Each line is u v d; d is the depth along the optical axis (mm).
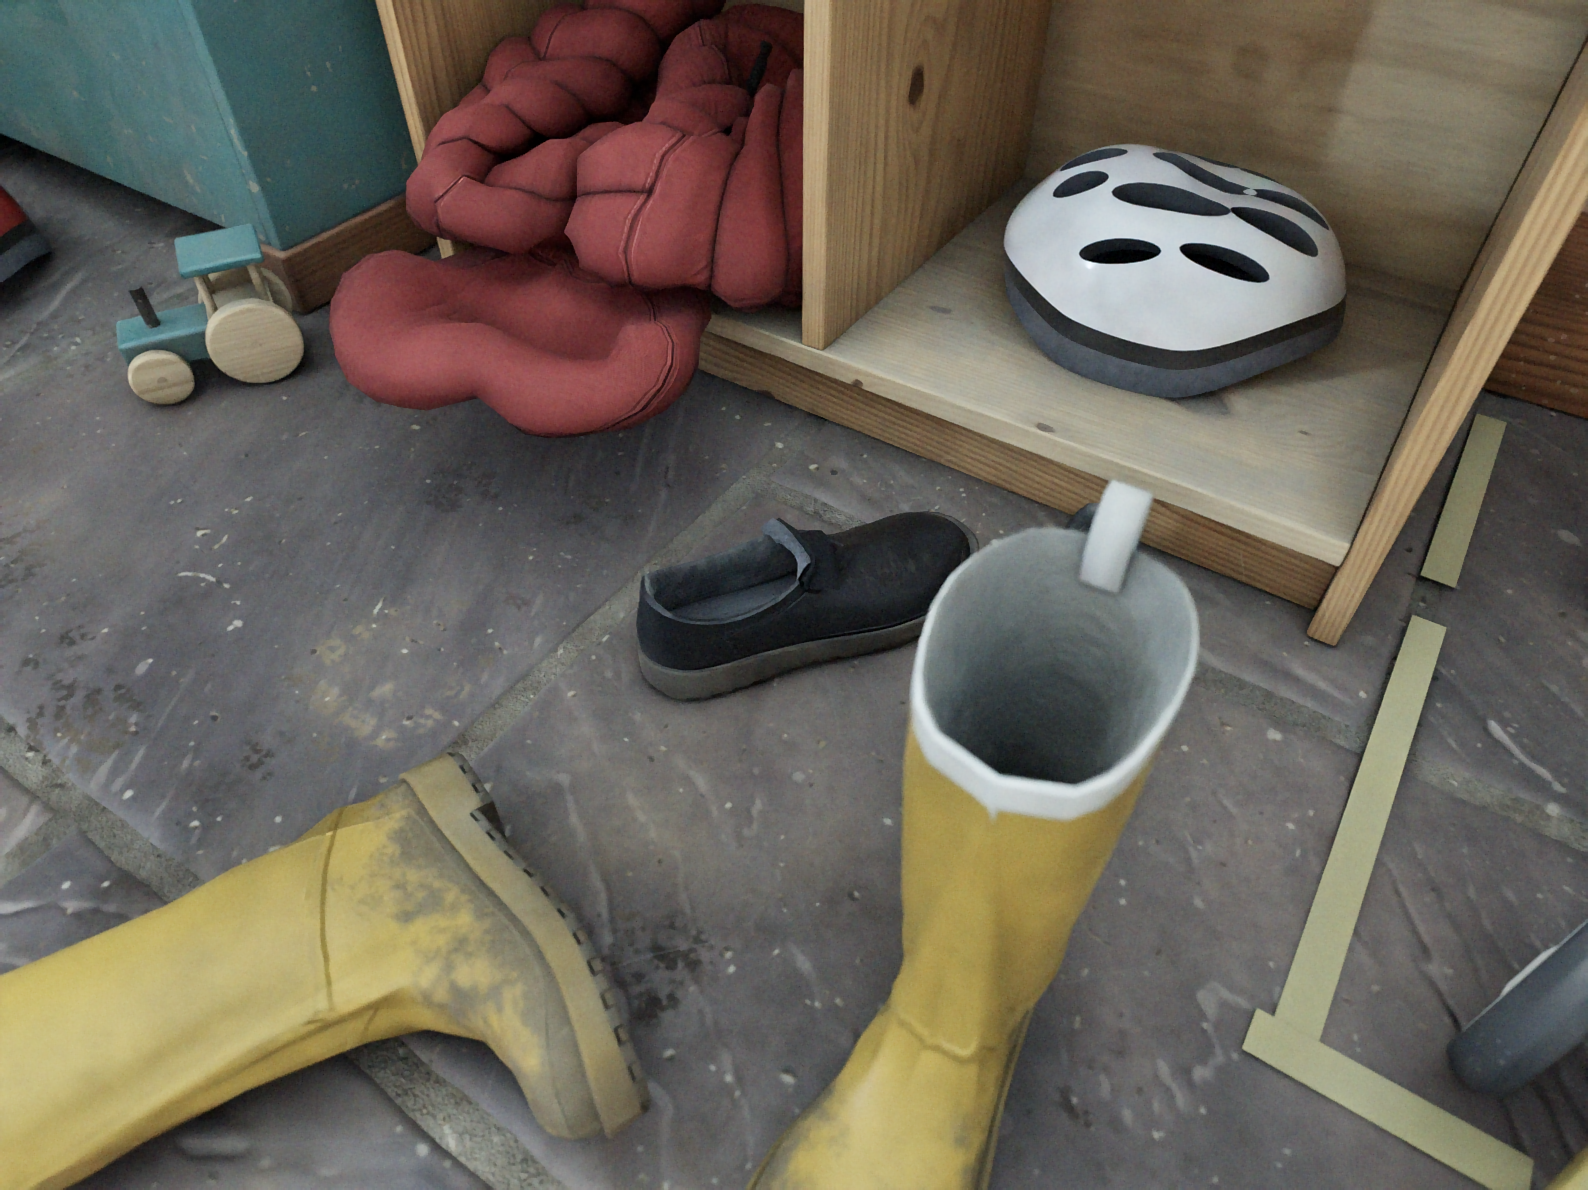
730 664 591
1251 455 644
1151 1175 433
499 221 715
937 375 705
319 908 450
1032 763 405
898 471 753
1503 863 535
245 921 446
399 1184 432
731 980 492
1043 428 664
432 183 712
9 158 1129
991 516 719
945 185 785
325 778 572
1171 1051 468
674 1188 431
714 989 489
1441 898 520
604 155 666
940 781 302
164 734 594
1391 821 552
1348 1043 470
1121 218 653
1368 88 735
